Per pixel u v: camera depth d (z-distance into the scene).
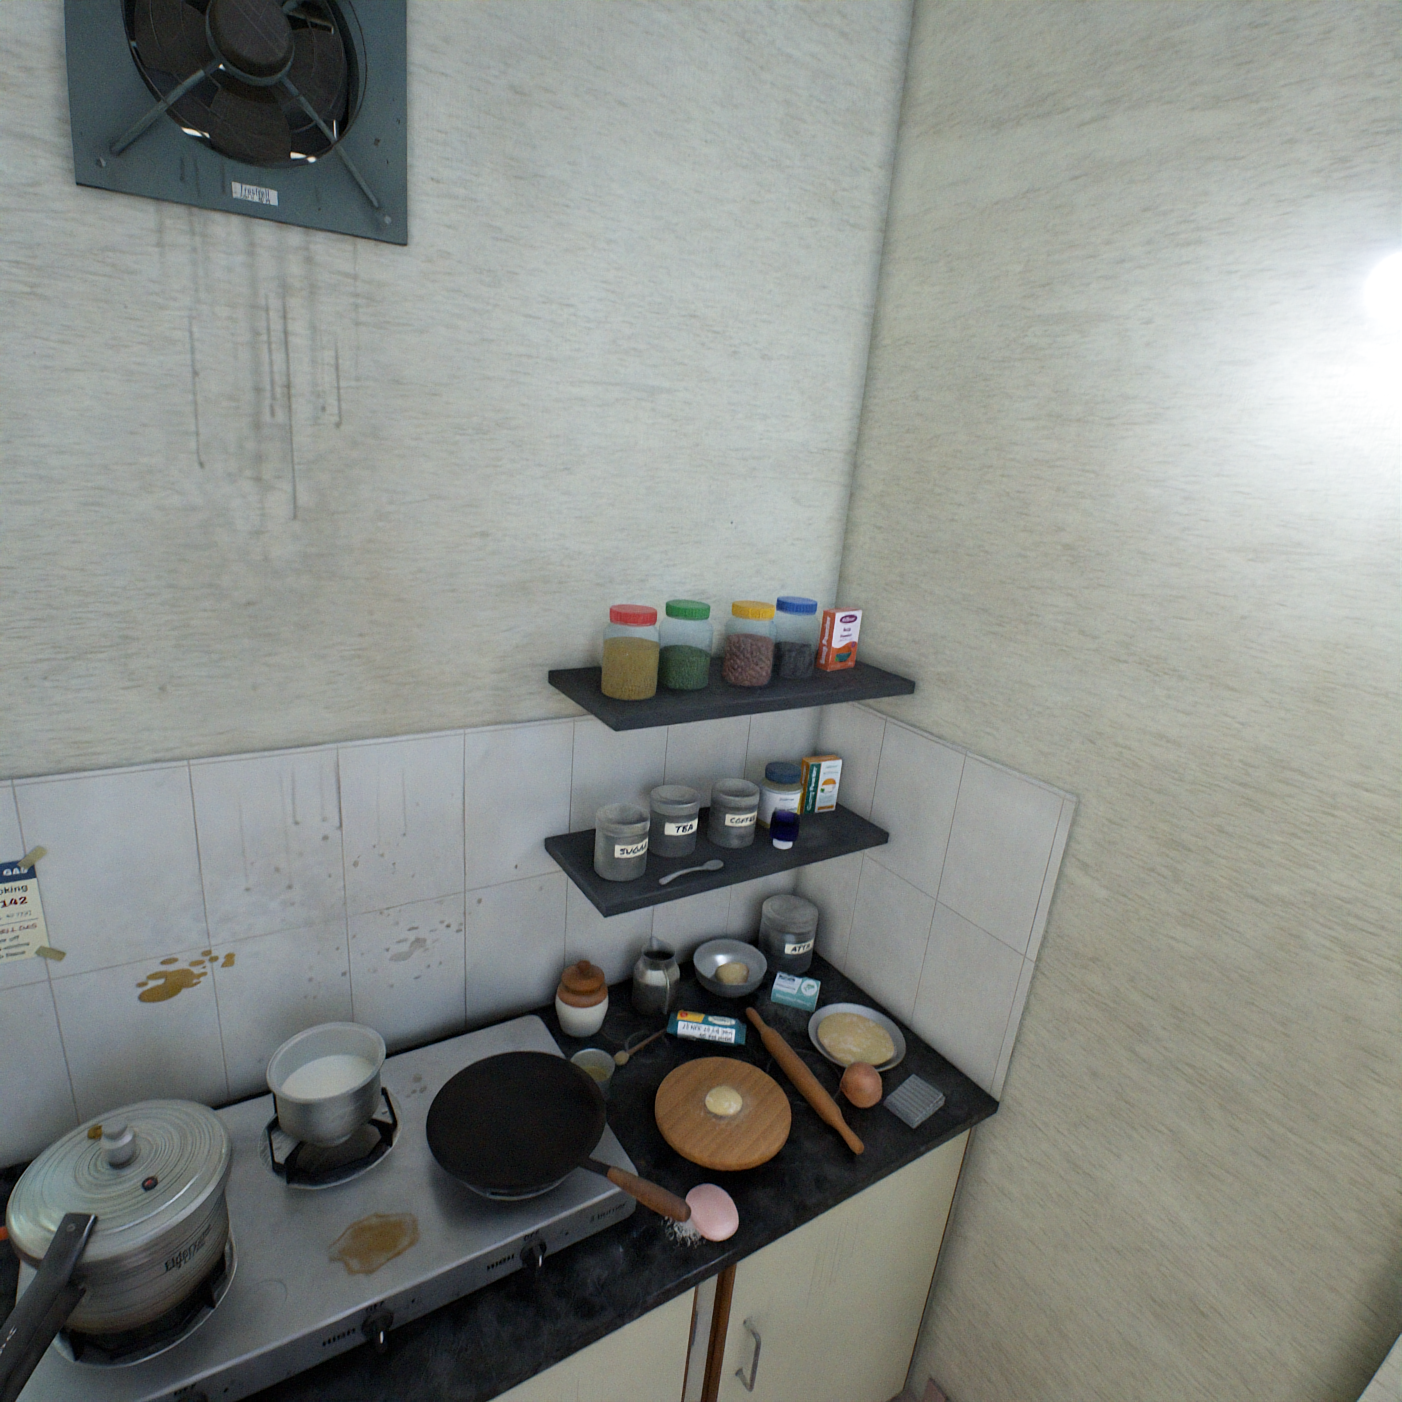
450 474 1.202
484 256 1.137
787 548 1.589
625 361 1.297
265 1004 1.278
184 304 0.970
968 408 1.372
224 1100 1.288
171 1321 0.885
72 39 0.836
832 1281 1.329
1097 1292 1.300
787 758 1.749
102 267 0.918
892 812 1.601
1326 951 0.987
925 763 1.517
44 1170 0.849
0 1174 1.123
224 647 1.106
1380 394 0.894
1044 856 1.315
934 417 1.436
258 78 0.905
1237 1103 1.092
